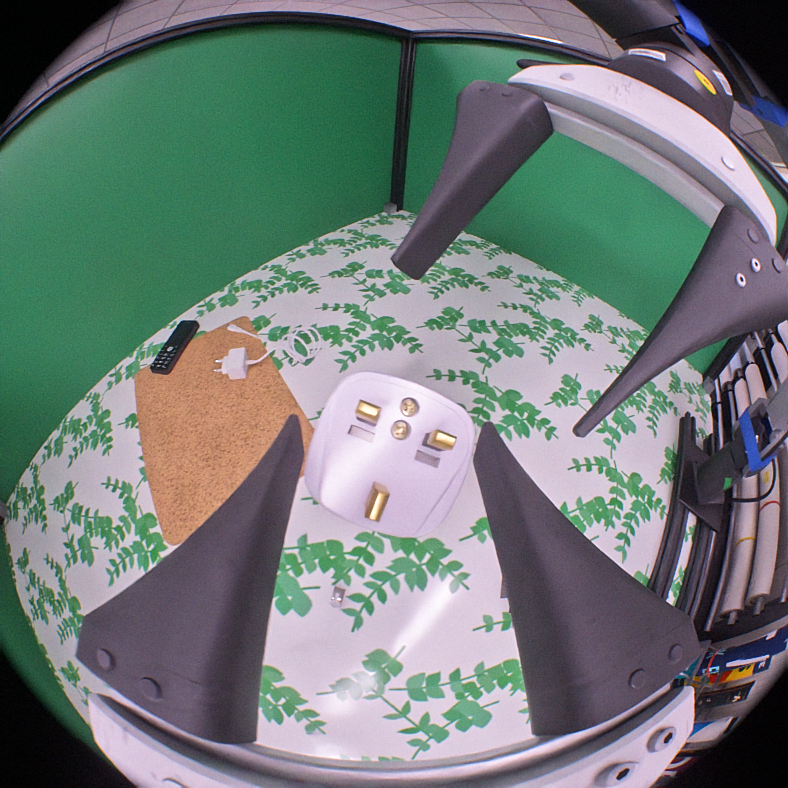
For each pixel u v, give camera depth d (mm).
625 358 535
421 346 504
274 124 427
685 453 356
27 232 137
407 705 198
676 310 54
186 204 405
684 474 333
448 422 104
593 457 394
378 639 249
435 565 305
